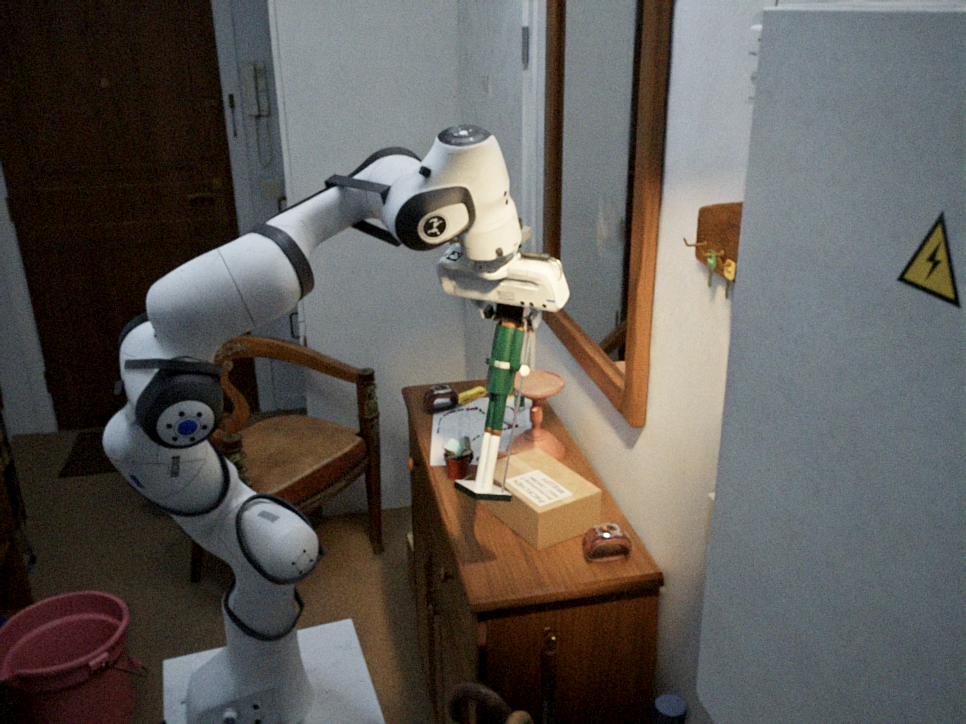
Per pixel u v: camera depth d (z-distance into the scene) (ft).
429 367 10.611
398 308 10.261
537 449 5.747
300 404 13.992
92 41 11.568
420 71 9.352
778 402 2.727
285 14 8.893
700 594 4.612
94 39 11.564
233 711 4.606
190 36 11.774
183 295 3.516
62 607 8.075
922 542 2.131
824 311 2.443
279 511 4.359
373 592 9.628
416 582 7.625
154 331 3.632
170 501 3.970
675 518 4.848
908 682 2.234
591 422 6.177
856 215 2.266
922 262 2.041
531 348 7.528
